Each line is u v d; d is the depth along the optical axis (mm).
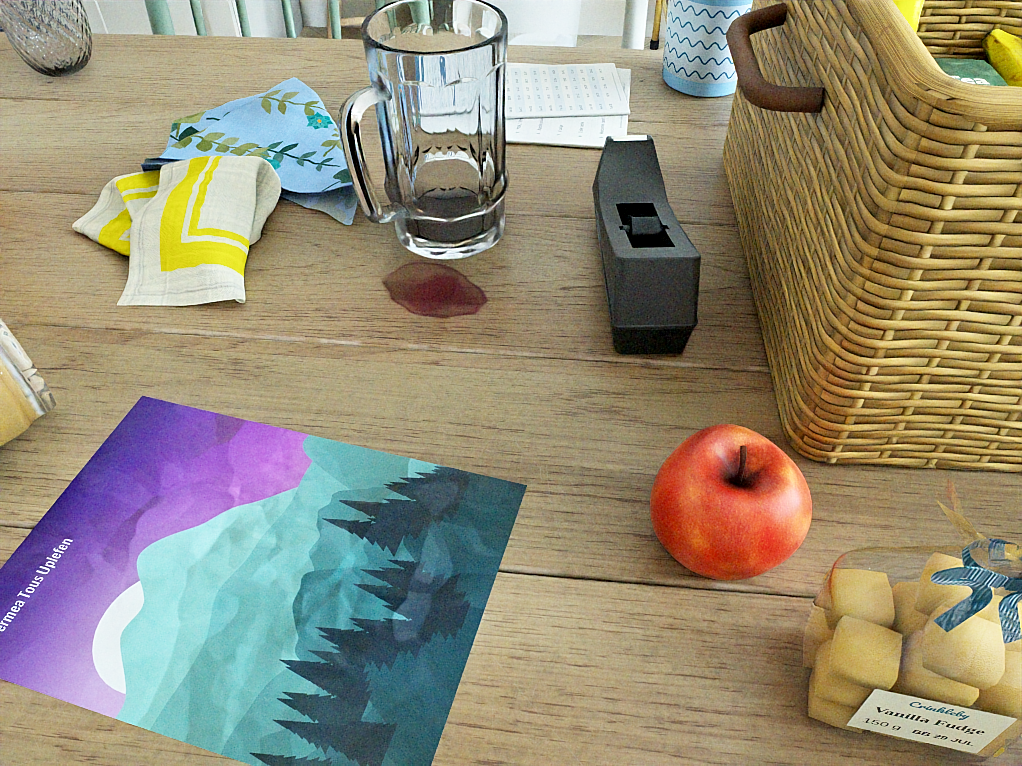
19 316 519
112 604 374
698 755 325
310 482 423
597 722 335
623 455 434
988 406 384
